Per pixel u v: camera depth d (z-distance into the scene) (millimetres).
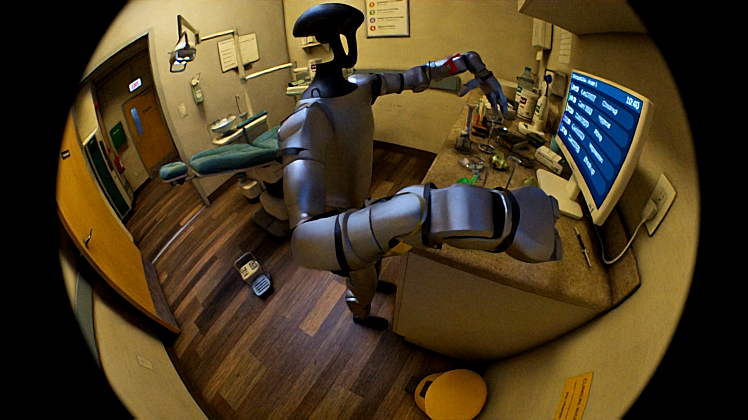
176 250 1390
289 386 753
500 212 181
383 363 886
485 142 661
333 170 420
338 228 212
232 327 969
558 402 175
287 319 1064
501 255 332
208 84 1377
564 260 299
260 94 2046
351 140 385
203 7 771
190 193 2101
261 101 2104
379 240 194
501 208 180
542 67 991
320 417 634
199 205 1893
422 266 420
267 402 650
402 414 657
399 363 881
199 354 756
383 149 2483
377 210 201
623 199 246
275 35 1784
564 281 266
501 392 455
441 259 359
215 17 982
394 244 225
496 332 472
